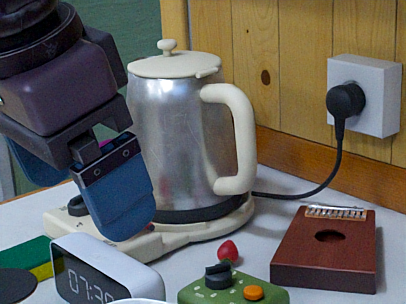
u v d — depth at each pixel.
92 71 0.400
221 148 0.881
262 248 0.863
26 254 0.828
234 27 1.077
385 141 0.920
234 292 0.700
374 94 0.864
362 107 0.880
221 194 0.878
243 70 1.086
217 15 1.098
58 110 0.394
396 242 0.860
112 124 0.425
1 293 0.620
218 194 0.883
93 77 0.401
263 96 1.068
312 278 0.768
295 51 0.996
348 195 0.989
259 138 1.095
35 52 0.391
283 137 1.055
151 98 0.852
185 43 1.184
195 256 0.853
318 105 0.990
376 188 0.948
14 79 0.392
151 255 0.835
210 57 0.889
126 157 0.418
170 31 1.201
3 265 0.807
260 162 1.108
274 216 0.941
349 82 0.891
